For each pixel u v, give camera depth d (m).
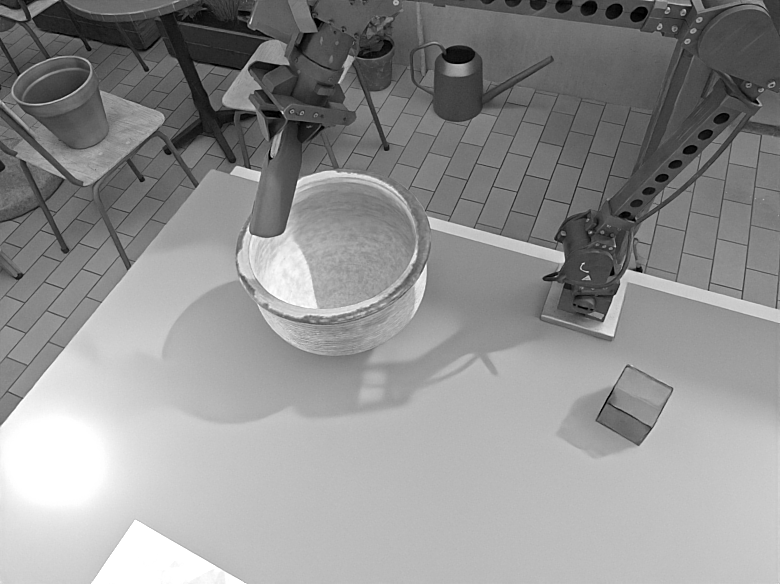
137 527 0.928
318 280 1.128
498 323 1.084
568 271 0.948
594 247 0.909
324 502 0.926
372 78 2.636
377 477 0.942
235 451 0.986
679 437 0.938
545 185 2.290
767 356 1.004
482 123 2.523
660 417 0.959
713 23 0.597
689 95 1.741
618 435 0.948
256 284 0.902
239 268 0.923
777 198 2.159
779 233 2.070
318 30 0.634
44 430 1.037
